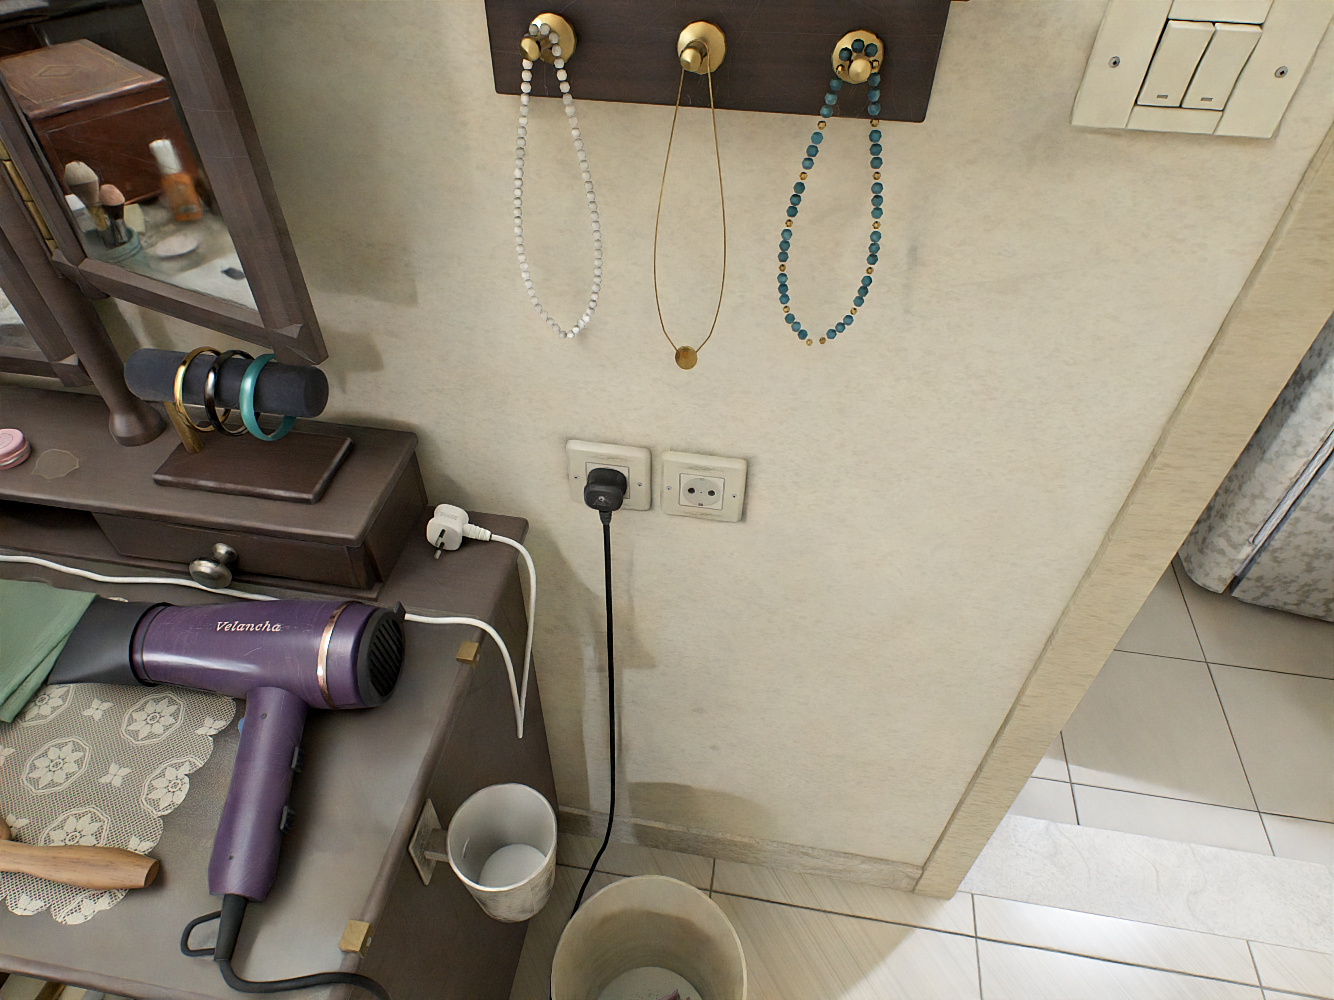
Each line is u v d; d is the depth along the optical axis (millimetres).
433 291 702
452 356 746
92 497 724
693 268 647
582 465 800
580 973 1112
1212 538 1661
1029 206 573
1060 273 602
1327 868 1351
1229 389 628
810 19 503
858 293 593
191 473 729
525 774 1052
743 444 760
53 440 777
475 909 900
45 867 575
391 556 784
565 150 600
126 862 576
